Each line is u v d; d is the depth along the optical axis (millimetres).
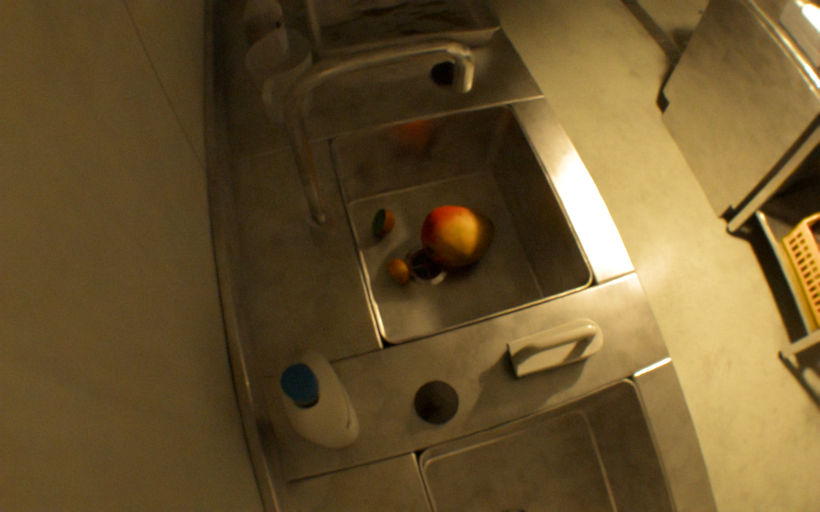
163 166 514
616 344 738
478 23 1037
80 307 265
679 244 1841
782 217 1661
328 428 486
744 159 1627
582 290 778
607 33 2396
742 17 1355
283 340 731
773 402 1545
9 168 199
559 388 708
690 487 632
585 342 702
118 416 276
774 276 1790
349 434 581
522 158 942
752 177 1607
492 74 973
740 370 1610
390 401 697
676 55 2372
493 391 706
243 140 888
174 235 512
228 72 969
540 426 889
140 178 431
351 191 1051
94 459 225
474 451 868
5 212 192
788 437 1475
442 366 721
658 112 2152
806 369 1599
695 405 1558
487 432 686
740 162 1657
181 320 470
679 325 1692
